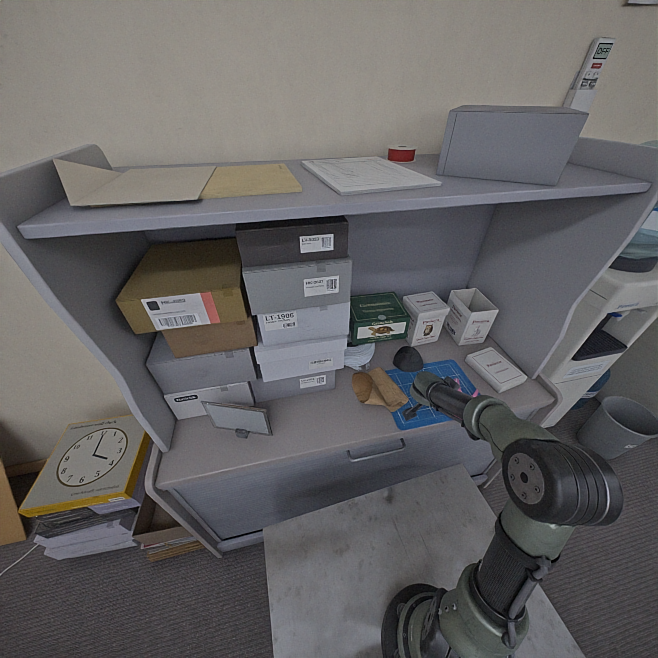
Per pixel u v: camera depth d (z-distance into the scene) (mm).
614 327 1174
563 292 793
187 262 682
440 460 1066
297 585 602
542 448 274
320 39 647
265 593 1039
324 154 795
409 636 461
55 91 608
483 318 991
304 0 604
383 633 524
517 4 683
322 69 680
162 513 1106
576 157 712
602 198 670
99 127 659
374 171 624
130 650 933
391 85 729
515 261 936
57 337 968
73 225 405
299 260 603
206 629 970
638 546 1146
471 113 540
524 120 515
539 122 509
